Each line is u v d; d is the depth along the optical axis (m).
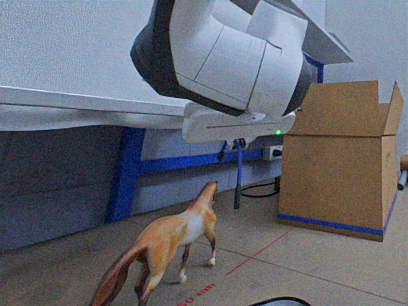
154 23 0.182
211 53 0.216
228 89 0.231
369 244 0.493
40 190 0.518
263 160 1.215
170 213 0.651
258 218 0.627
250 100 0.245
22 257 0.419
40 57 0.339
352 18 1.943
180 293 0.335
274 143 1.308
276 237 0.517
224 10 0.649
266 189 0.938
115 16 0.413
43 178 0.523
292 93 0.257
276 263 0.416
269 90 0.245
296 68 0.261
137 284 0.277
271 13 0.287
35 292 0.331
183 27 0.187
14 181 0.486
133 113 0.416
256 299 0.326
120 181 0.608
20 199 0.493
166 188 0.765
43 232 0.520
